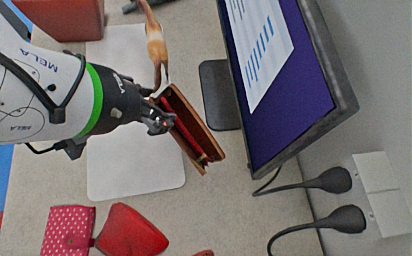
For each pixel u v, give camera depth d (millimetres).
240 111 584
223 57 803
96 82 314
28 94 235
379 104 411
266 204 638
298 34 332
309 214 637
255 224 617
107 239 557
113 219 563
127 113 394
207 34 834
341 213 392
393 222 366
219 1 694
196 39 822
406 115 365
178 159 660
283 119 387
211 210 621
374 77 416
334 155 543
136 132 679
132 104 397
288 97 368
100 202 607
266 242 603
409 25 348
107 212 600
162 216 607
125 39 794
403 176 379
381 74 401
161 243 552
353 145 481
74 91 274
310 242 611
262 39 441
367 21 419
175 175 643
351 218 384
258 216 625
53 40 775
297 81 342
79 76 284
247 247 596
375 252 451
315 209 642
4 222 574
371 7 408
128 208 570
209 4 887
